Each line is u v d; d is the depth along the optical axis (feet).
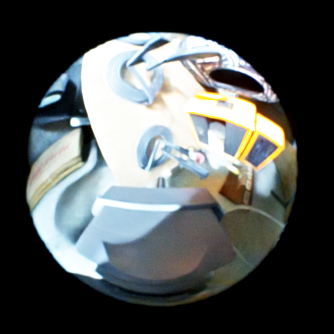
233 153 0.591
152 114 0.441
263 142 0.257
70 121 1.263
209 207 0.164
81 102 0.929
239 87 0.252
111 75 0.173
